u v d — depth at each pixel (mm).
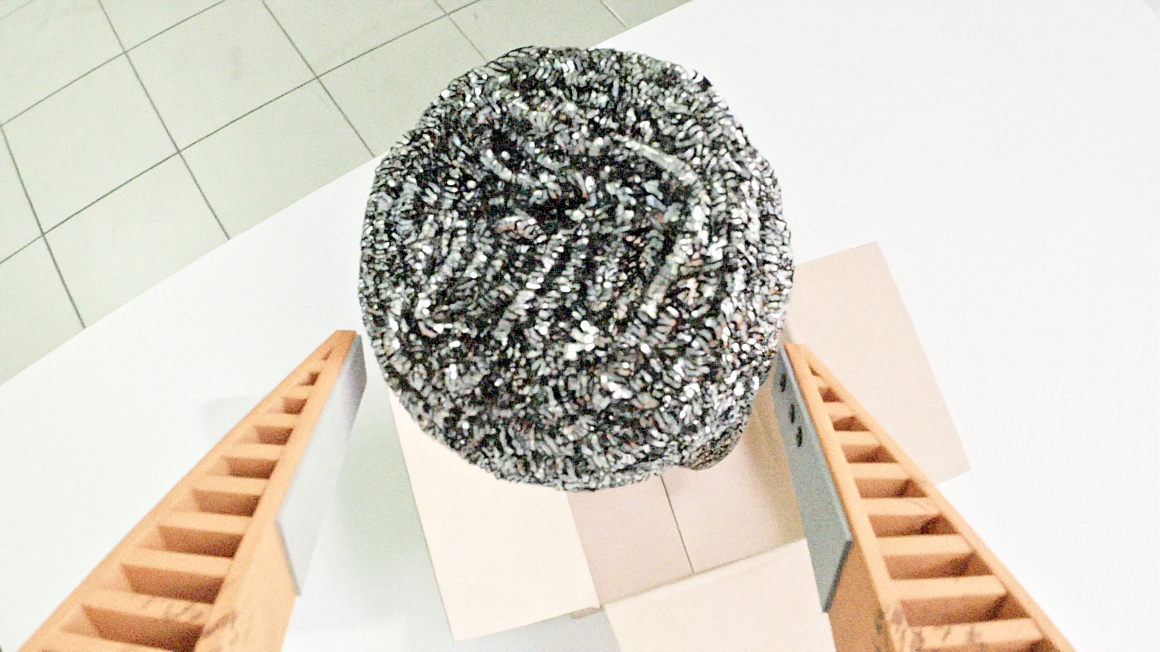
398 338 144
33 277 1307
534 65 151
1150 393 614
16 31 1485
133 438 480
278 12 1588
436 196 156
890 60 695
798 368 153
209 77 1508
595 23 1693
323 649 456
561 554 416
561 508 427
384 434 509
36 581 436
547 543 415
